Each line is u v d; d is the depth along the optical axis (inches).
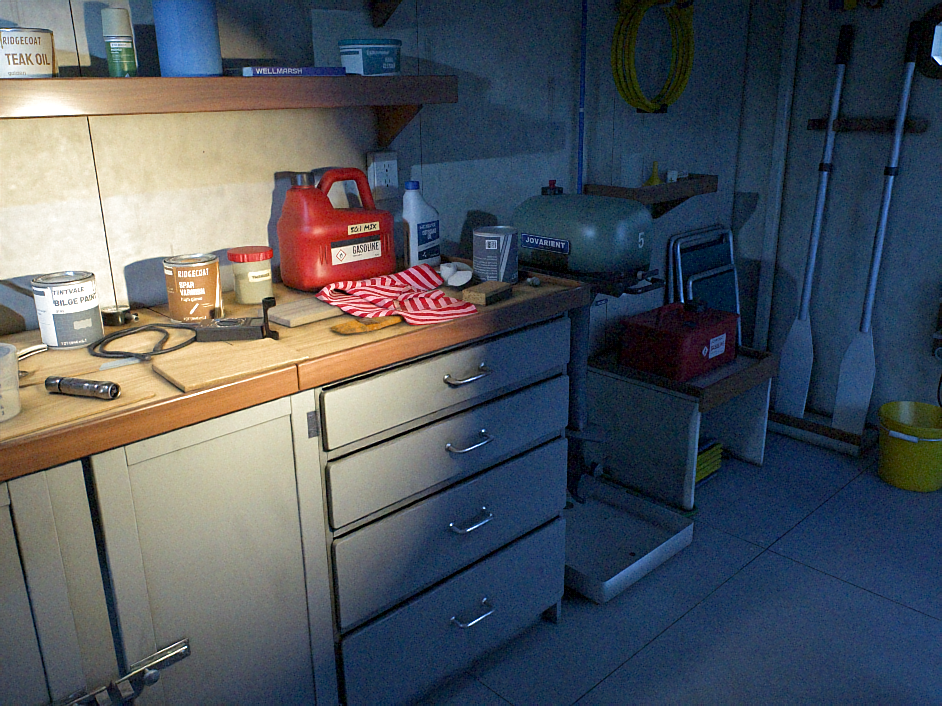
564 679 77.53
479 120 91.91
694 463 104.48
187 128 68.94
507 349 69.42
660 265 124.16
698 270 127.54
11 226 61.24
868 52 115.38
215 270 64.38
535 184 100.69
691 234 126.85
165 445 49.41
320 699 62.97
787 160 127.31
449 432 66.59
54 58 55.93
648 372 109.61
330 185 74.26
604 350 118.68
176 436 49.79
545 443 79.25
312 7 74.58
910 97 112.78
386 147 83.75
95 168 64.63
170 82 58.84
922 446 108.89
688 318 111.59
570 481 97.89
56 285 57.05
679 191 108.16
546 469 77.02
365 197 77.45
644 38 109.50
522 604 79.04
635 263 83.49
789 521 104.58
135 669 51.15
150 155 67.28
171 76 62.12
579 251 82.38
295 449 56.24
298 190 71.90
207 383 50.56
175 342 59.82
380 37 80.38
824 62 120.01
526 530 78.06
